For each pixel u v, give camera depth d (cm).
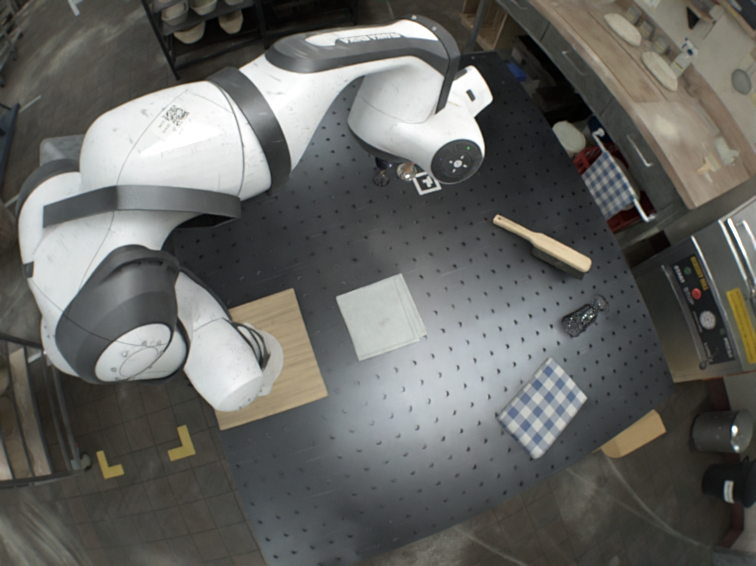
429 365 91.6
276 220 99.7
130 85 203.3
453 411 89.9
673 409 166.5
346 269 97.2
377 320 93.5
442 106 44.1
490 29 224.1
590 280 101.9
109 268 20.2
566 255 93.6
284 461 82.2
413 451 85.3
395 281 96.4
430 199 105.0
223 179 25.3
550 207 107.9
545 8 126.0
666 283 128.1
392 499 81.5
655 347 97.5
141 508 134.2
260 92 24.9
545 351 94.8
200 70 208.6
